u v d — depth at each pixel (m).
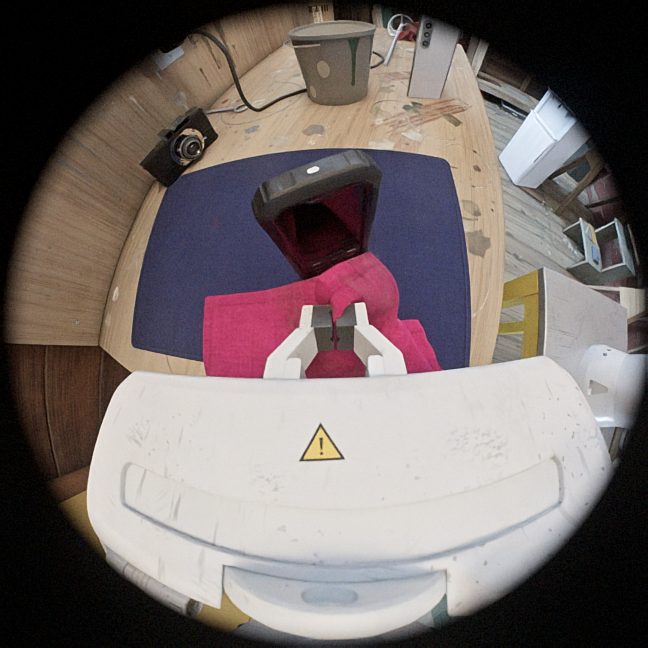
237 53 0.211
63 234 0.134
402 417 0.052
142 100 0.138
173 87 0.167
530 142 0.692
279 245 0.109
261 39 0.221
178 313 0.218
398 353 0.076
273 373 0.075
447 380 0.058
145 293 0.228
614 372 0.121
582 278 0.888
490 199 0.191
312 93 0.212
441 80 0.172
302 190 0.074
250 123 0.242
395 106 0.218
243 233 0.216
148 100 0.147
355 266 0.113
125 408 0.056
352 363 0.138
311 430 0.052
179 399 0.060
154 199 0.249
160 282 0.226
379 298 0.127
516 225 1.024
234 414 0.056
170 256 0.227
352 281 0.101
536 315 0.226
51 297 0.139
